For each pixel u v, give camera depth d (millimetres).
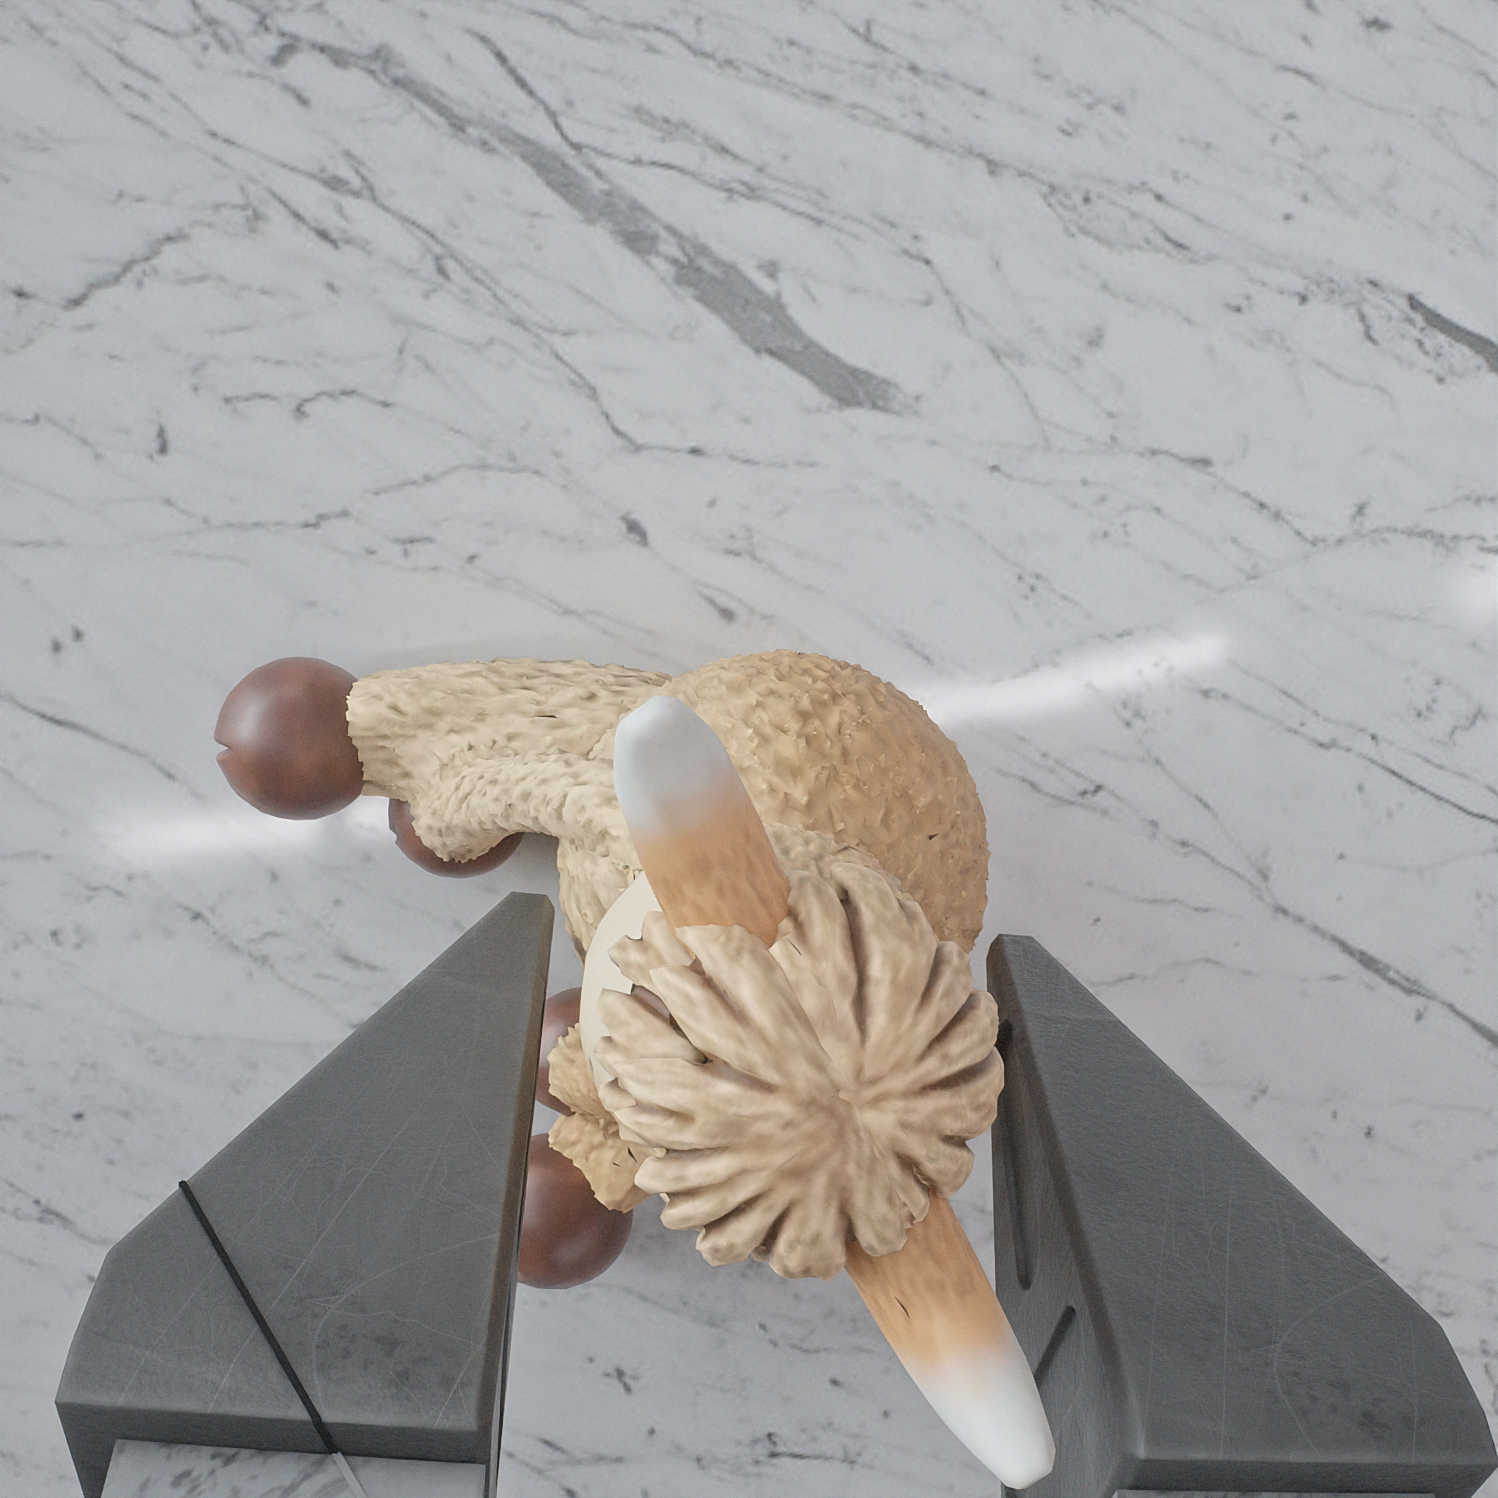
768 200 190
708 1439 209
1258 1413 114
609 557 193
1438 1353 122
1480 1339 221
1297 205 198
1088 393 198
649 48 186
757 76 188
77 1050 193
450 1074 134
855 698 157
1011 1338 111
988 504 198
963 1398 109
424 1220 119
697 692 157
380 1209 119
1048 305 196
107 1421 103
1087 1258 126
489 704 178
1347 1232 216
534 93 185
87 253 181
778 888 108
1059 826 204
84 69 179
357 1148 125
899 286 193
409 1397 106
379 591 190
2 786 188
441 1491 105
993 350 196
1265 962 210
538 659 184
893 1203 106
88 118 180
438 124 184
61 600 186
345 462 188
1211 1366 118
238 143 182
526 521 191
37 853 189
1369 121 198
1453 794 210
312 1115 127
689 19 186
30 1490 199
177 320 184
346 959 195
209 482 186
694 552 194
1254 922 209
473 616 192
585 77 186
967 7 190
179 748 190
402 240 186
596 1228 188
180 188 182
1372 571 205
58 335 182
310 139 183
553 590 193
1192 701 204
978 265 194
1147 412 199
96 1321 106
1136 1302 122
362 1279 113
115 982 192
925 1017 106
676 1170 105
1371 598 205
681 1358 207
